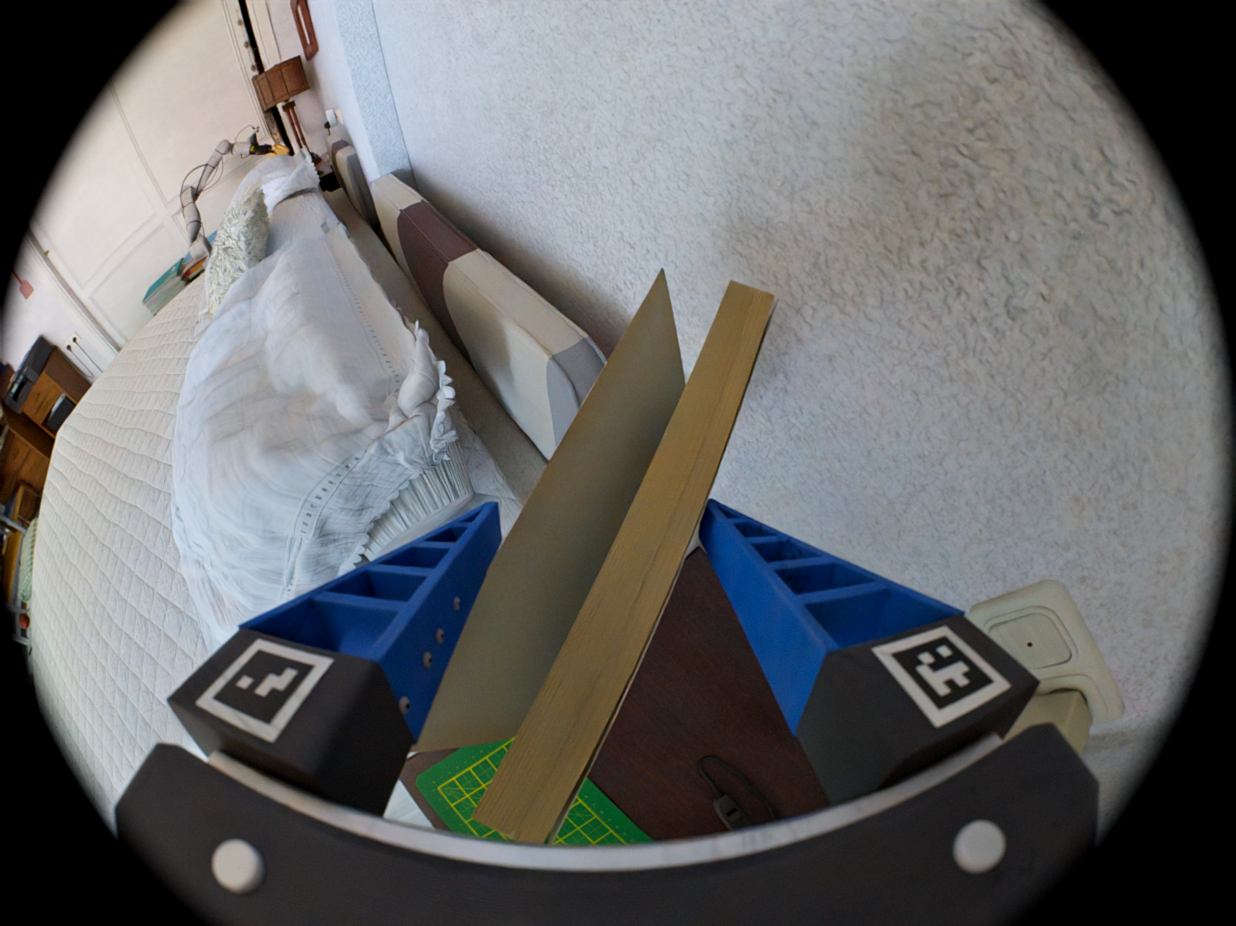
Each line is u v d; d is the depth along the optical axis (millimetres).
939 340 147
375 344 337
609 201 288
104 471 520
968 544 182
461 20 233
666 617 425
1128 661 72
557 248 402
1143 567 68
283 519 275
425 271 484
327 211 732
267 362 316
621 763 342
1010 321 109
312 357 284
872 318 175
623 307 372
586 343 333
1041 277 86
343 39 330
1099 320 69
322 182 1308
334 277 390
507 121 312
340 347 298
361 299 378
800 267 195
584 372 325
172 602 401
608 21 156
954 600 208
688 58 148
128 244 950
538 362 340
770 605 72
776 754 340
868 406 209
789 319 224
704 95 161
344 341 310
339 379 276
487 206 476
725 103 156
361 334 335
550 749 84
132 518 467
